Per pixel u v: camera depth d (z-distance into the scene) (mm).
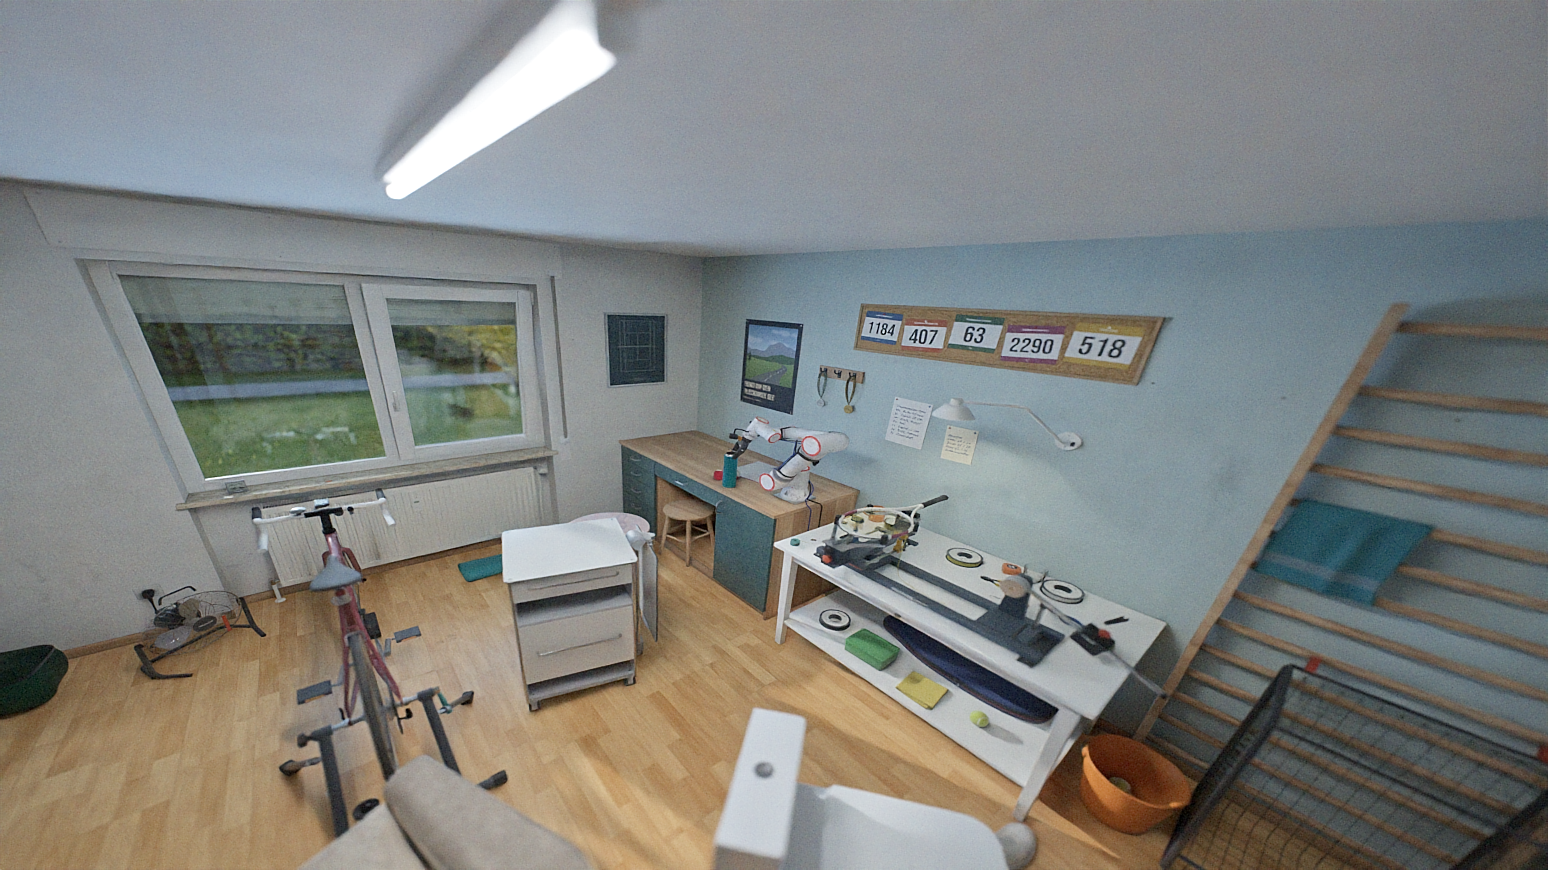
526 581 1792
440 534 3044
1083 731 2101
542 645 1934
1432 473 1340
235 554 2559
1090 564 2023
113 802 1637
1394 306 1191
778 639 2545
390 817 1259
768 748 1271
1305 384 1476
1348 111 641
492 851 1066
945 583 1987
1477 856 1335
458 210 1860
